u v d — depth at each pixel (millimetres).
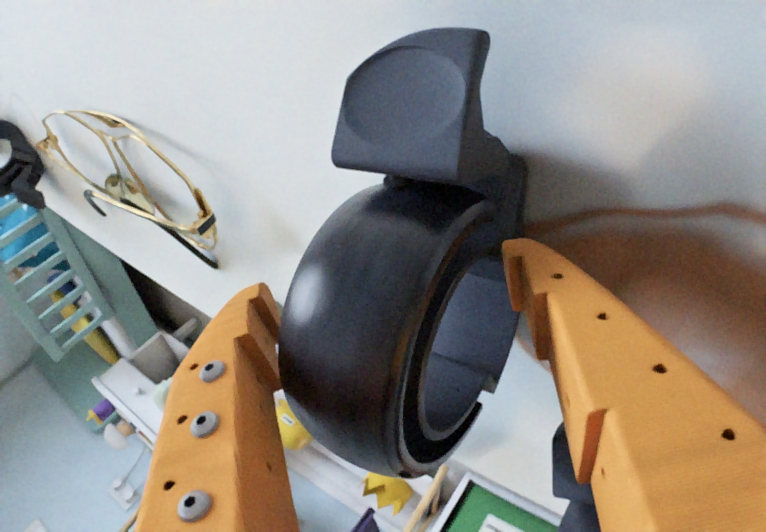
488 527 1210
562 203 83
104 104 163
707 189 65
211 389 58
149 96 141
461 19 72
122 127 165
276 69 102
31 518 1536
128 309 1771
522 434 136
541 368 113
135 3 116
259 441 57
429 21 75
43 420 1892
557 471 93
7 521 1512
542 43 67
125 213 219
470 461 166
